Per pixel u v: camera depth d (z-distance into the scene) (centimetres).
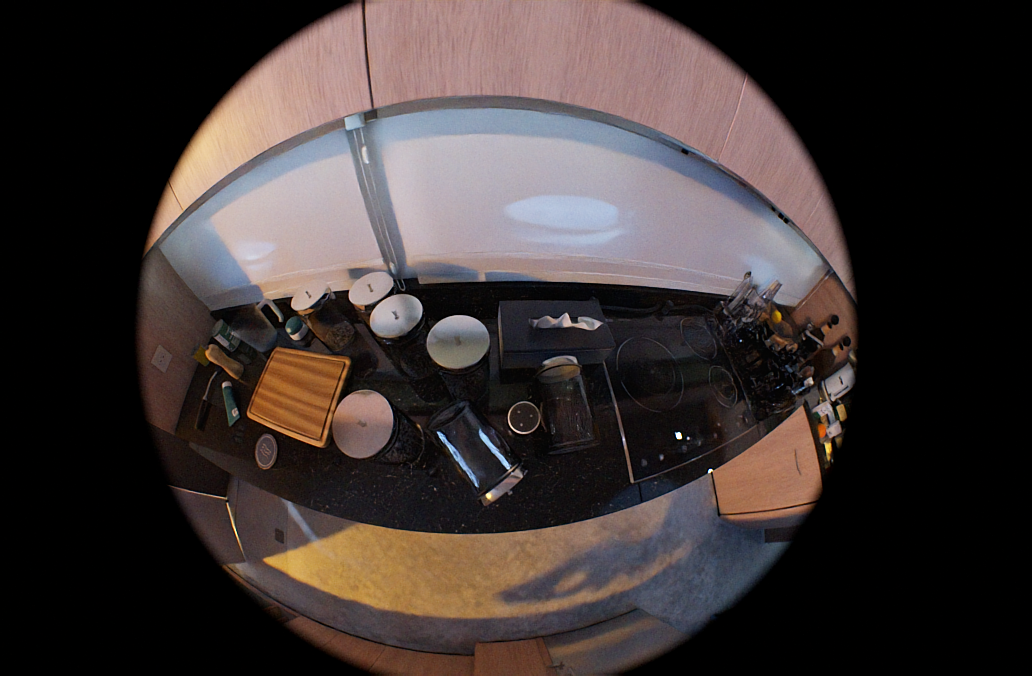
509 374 52.3
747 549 55.0
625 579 70.1
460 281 58.6
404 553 81.7
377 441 26.0
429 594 68.1
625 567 75.1
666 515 90.9
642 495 35.3
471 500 36.1
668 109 12.0
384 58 8.8
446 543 88.1
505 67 11.1
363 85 10.5
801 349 59.8
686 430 42.6
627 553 80.6
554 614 61.4
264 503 78.1
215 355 35.2
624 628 40.7
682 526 84.0
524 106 24.5
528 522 33.7
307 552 68.2
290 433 37.6
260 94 6.4
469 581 75.1
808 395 42.7
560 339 47.8
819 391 42.4
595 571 76.3
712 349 57.5
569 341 47.6
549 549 87.1
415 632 50.3
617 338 58.7
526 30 7.9
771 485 49.7
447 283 59.5
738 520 63.9
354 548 78.1
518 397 49.0
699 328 62.7
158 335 23.6
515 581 75.9
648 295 63.9
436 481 37.8
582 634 45.7
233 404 38.2
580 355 49.5
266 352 51.4
